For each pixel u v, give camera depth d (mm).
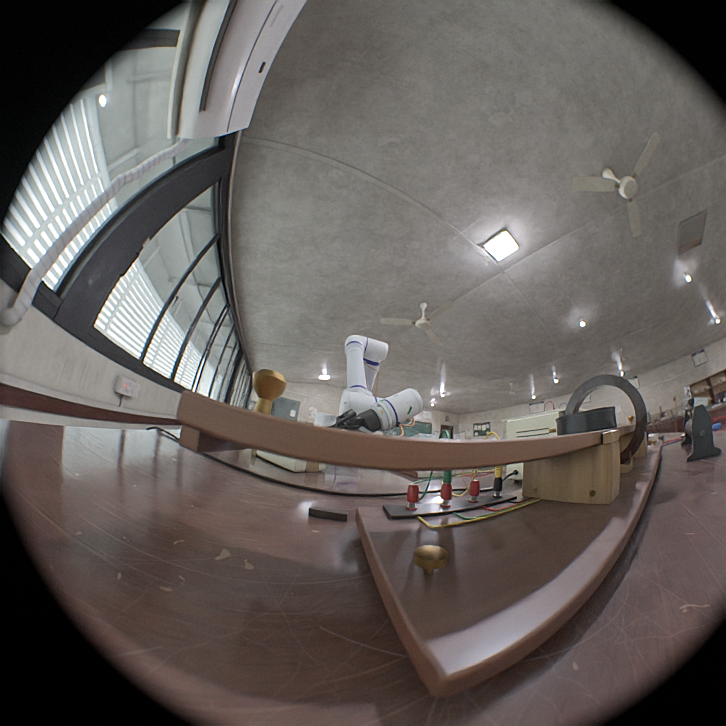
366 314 2986
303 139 659
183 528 54
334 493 269
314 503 212
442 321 3304
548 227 1378
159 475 91
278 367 5116
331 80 309
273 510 154
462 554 82
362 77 323
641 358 3219
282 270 1828
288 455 59
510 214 1329
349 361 962
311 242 1563
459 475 540
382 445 69
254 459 371
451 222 1488
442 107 530
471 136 710
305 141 678
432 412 10760
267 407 90
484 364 4774
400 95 461
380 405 614
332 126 621
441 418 11043
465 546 92
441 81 351
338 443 65
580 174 711
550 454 93
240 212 1028
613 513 67
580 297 2157
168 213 385
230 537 77
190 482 122
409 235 1634
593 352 3495
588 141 400
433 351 4370
